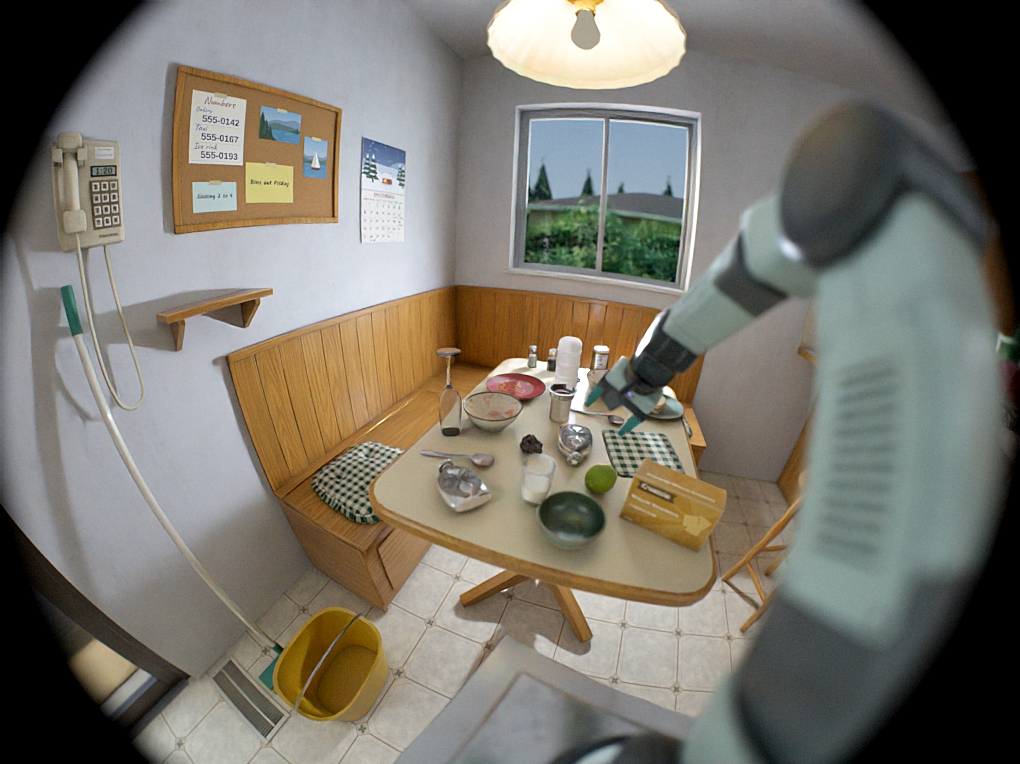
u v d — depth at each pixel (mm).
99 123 203
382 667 653
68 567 232
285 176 704
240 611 554
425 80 1112
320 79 662
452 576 1121
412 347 1579
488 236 1719
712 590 982
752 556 896
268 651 668
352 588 949
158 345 486
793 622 68
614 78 520
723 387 1536
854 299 82
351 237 1054
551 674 393
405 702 633
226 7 292
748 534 1227
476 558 484
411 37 909
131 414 429
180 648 454
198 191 478
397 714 591
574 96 1244
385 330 1351
